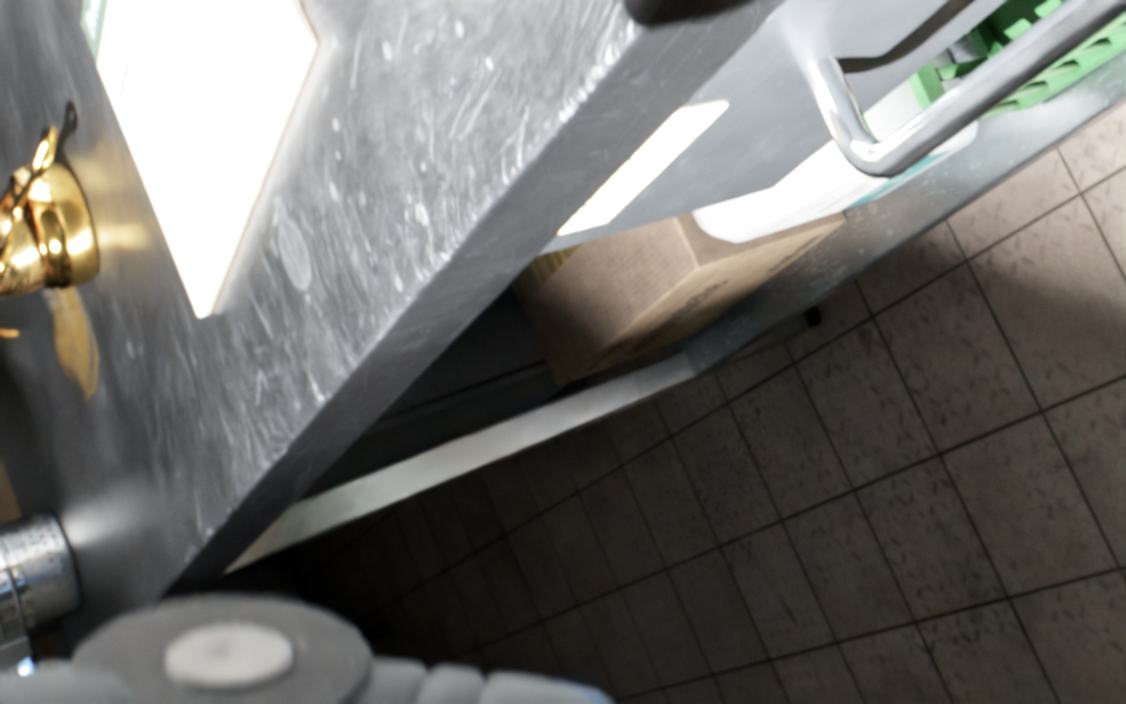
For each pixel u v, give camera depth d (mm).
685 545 2014
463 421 1824
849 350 1599
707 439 1893
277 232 390
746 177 434
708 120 340
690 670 2098
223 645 86
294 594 3711
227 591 3599
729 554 1923
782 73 333
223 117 388
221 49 375
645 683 2229
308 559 3581
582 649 2386
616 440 2100
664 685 2178
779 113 372
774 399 1743
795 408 1712
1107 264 1269
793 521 1778
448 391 1636
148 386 569
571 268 1198
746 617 1930
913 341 1508
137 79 449
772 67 324
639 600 2172
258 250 407
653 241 1082
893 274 1506
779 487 1784
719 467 1887
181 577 631
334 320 370
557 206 308
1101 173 1249
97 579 804
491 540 2584
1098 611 1390
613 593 2238
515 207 291
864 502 1649
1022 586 1468
